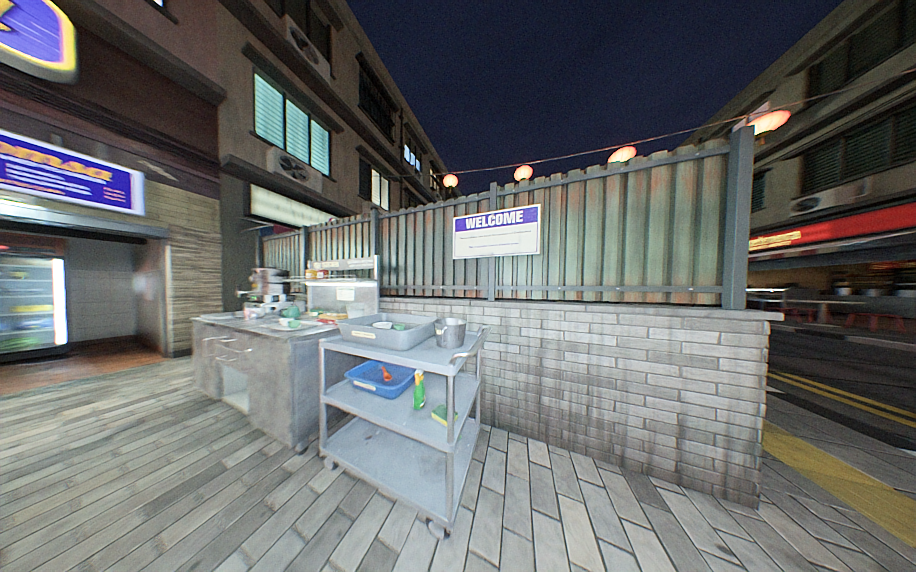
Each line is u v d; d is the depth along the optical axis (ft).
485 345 3.643
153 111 6.489
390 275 5.132
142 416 3.864
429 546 1.954
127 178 5.870
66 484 2.541
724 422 2.393
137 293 9.076
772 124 7.225
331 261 5.153
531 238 3.415
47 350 6.919
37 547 1.933
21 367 6.100
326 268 5.248
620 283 3.110
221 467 2.792
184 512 2.232
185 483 2.563
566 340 3.093
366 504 2.333
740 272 2.418
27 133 4.839
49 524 2.119
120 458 2.925
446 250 4.419
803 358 7.307
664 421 2.613
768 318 2.183
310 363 3.015
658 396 2.639
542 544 1.977
